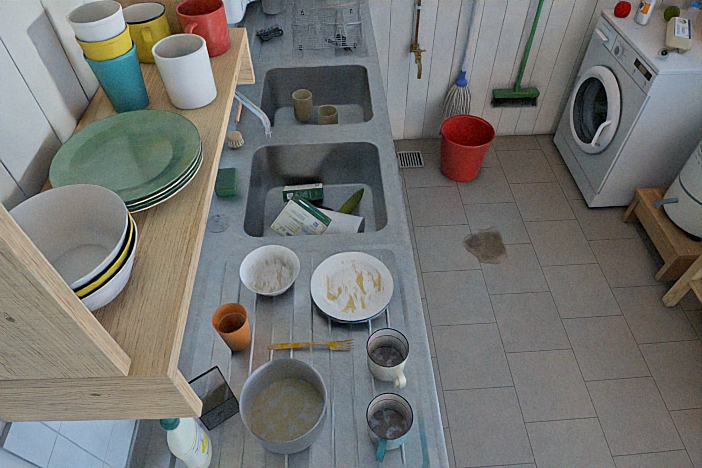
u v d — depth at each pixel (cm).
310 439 86.7
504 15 236.2
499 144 289.9
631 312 208.9
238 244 122.7
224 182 134.0
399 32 240.7
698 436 171.9
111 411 51.0
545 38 246.2
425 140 293.6
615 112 216.7
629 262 227.7
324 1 223.1
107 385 45.8
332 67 183.5
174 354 46.3
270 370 93.6
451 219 248.7
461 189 263.8
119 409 50.6
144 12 84.1
